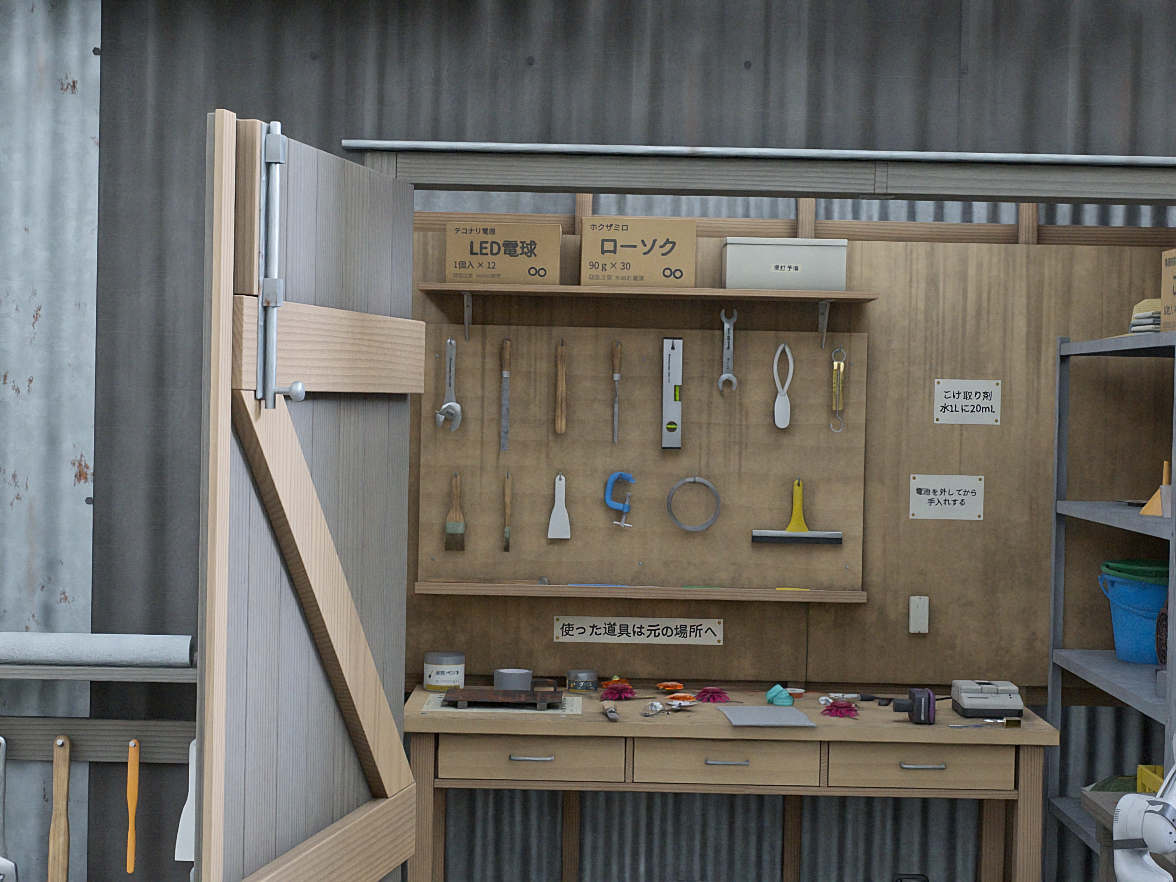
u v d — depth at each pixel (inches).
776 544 227.78
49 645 111.31
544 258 219.63
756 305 228.46
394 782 113.15
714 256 228.35
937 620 229.16
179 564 119.14
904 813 233.41
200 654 89.01
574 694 223.97
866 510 228.91
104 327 118.63
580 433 227.51
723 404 227.48
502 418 225.73
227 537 88.94
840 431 225.85
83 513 118.60
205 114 118.22
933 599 229.11
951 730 205.61
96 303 118.43
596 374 227.39
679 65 118.49
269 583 95.60
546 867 233.38
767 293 218.92
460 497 227.63
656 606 229.07
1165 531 182.71
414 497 228.80
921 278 228.44
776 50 118.76
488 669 229.17
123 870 119.39
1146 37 118.64
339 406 105.04
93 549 118.72
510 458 227.55
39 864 119.08
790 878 230.15
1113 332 228.58
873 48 118.66
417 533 228.87
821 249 219.78
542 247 219.60
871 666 229.24
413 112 118.27
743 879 233.22
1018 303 228.51
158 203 118.45
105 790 119.40
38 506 118.53
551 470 227.59
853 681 229.27
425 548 227.73
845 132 118.40
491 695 215.76
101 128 118.28
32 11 118.24
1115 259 228.43
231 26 118.67
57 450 118.94
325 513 103.27
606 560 227.78
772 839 233.10
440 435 227.49
